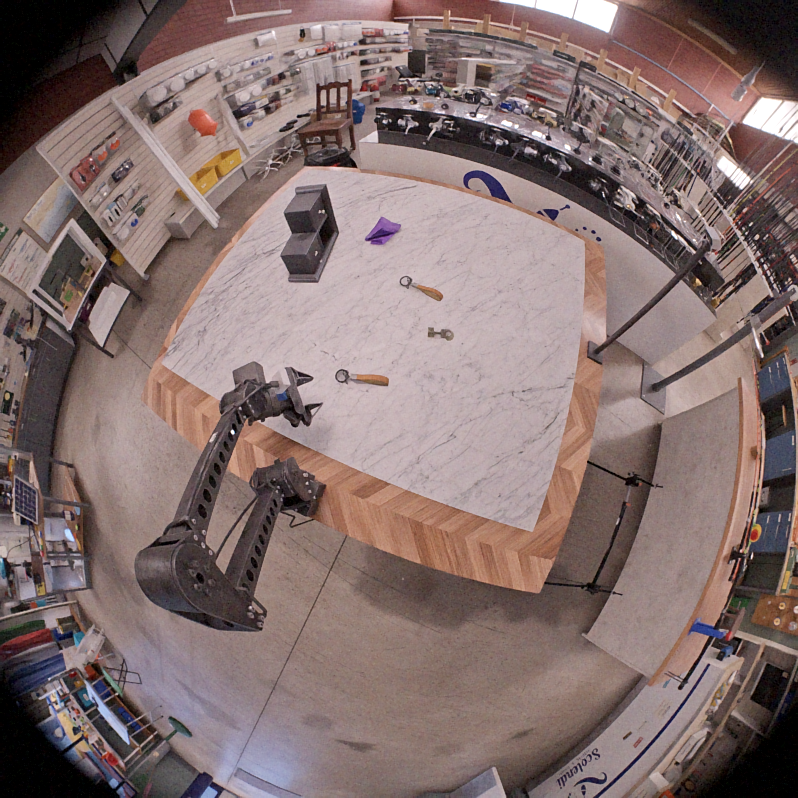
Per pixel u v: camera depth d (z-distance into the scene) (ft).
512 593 4.220
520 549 2.160
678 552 2.672
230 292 2.834
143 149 2.623
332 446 2.391
